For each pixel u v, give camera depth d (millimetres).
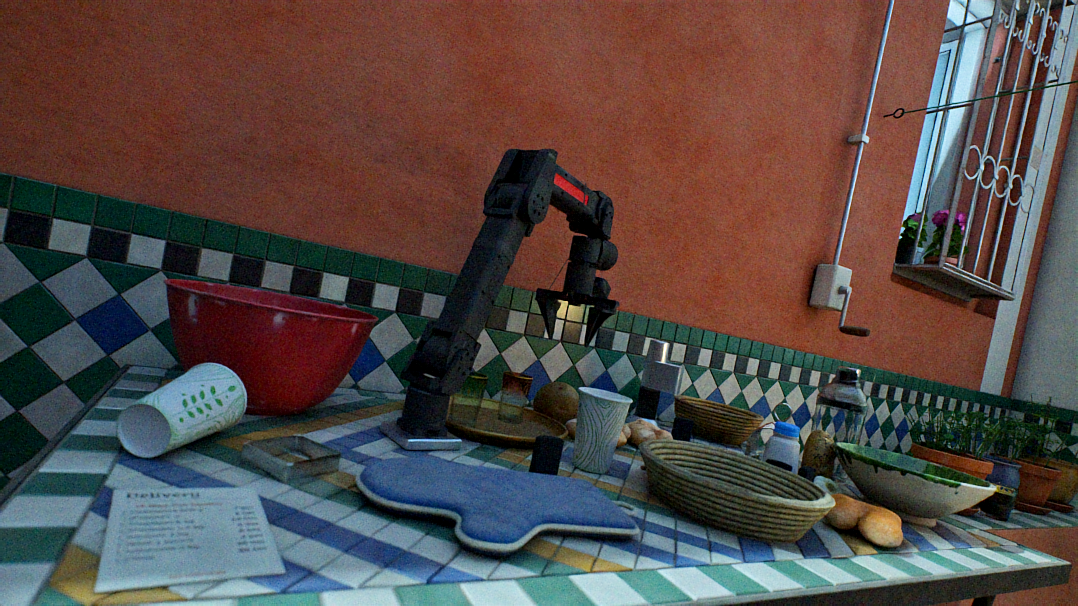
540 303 1054
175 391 532
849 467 889
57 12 799
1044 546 1703
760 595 484
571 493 588
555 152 826
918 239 1898
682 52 1335
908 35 1743
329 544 420
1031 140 2212
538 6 1147
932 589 618
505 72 1129
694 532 610
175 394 527
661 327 1395
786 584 519
